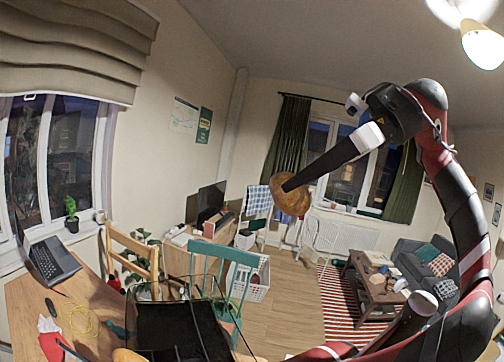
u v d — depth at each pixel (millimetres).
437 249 1698
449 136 1879
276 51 1791
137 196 1231
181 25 1077
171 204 1707
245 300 1566
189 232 1778
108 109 905
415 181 2051
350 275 1924
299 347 1065
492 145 678
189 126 1706
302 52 1694
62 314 242
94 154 909
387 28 822
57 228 645
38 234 470
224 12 1160
